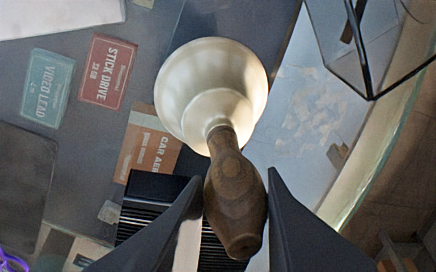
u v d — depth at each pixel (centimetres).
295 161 40.5
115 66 43.4
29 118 66.1
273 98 57.0
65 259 66.0
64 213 72.6
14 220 51.4
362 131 24.3
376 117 23.8
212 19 60.0
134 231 23.4
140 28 62.5
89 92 44.6
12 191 50.2
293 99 48.6
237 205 11.0
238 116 19.3
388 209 114.8
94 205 70.8
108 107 44.5
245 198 11.2
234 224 10.4
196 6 60.1
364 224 118.3
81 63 65.5
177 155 60.7
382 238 111.7
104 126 66.9
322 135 36.2
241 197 11.3
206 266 22.9
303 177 36.6
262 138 55.4
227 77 21.3
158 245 8.8
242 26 59.3
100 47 43.3
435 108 103.7
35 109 65.5
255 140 58.2
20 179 49.4
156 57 62.9
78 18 24.4
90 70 44.1
